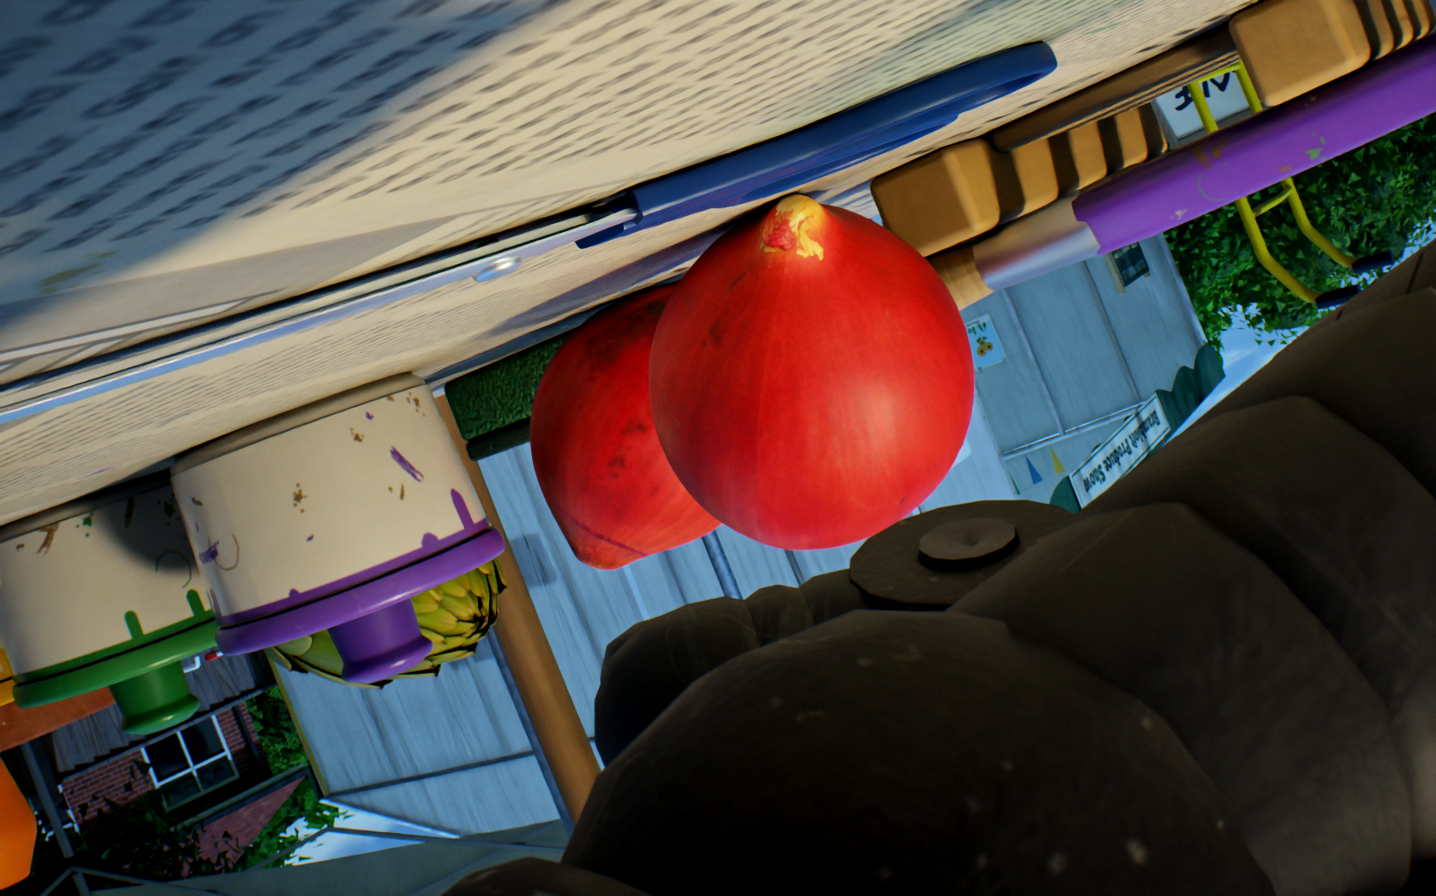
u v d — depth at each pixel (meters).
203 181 0.109
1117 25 0.269
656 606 6.301
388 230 0.165
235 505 0.415
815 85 0.186
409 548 0.415
